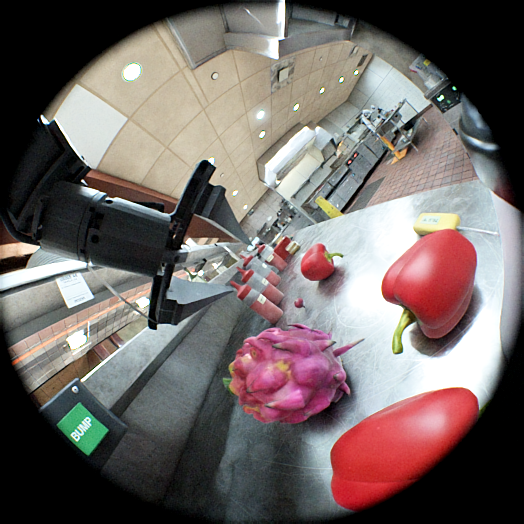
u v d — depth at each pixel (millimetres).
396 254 177
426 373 54
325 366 101
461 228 69
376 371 100
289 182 4408
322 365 100
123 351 127
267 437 119
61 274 167
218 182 2727
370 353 122
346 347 125
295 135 3086
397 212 223
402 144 1703
